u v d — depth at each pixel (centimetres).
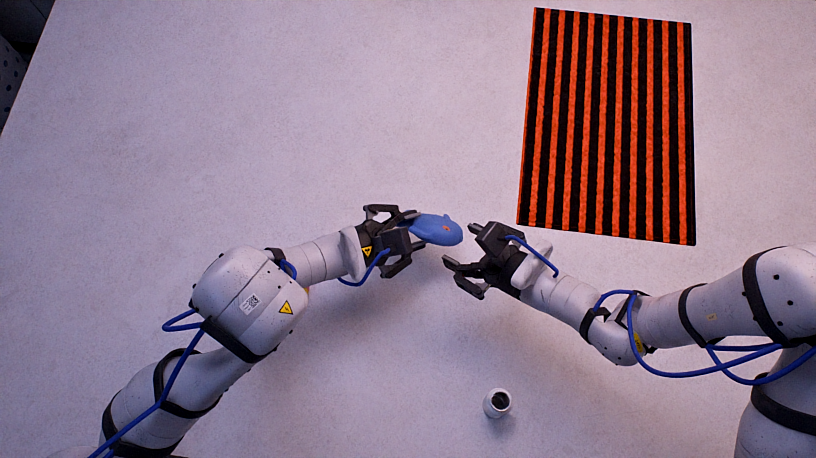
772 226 131.3
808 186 134.4
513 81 144.0
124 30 149.9
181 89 144.1
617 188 134.2
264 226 132.4
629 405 119.2
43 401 120.5
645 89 142.5
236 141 139.4
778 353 122.3
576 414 118.7
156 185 135.9
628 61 145.1
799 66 144.7
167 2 152.6
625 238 130.7
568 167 136.0
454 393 120.3
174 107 142.5
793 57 145.5
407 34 148.8
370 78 144.7
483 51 146.9
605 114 140.4
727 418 118.2
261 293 66.5
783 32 148.0
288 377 121.6
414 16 150.5
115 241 131.5
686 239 130.1
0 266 129.9
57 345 124.2
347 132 139.9
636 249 129.9
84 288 128.1
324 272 104.6
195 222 132.8
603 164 136.2
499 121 140.5
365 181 135.7
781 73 144.1
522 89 143.3
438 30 149.1
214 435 118.0
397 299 126.7
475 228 114.1
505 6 151.3
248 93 143.6
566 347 123.1
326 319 125.4
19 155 138.7
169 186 135.8
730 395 119.7
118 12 151.7
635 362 92.2
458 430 117.9
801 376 69.7
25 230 132.6
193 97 143.4
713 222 131.8
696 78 143.8
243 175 136.5
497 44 147.5
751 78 143.7
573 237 130.9
